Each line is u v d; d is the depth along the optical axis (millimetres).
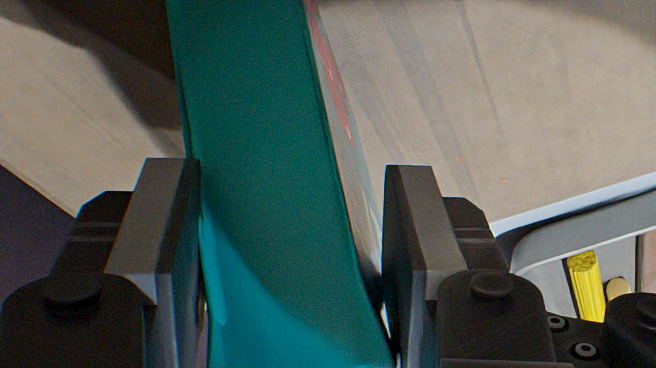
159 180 115
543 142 248
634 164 274
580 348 101
